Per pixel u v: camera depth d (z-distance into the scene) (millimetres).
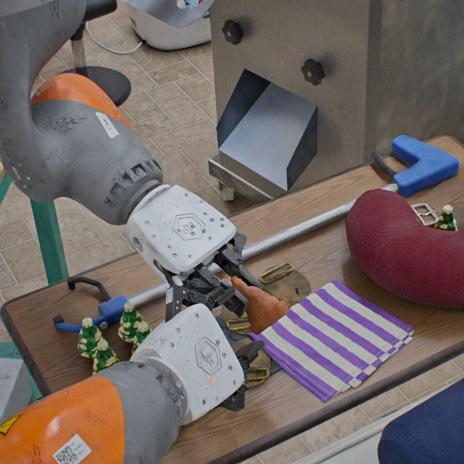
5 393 1892
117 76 3234
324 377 1229
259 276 1370
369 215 1326
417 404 1217
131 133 1232
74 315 1335
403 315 1311
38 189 1197
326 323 1299
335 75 2102
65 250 2600
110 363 1217
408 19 2011
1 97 1160
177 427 957
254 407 1201
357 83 2061
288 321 1298
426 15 2049
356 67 2040
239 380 1066
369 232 1310
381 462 1104
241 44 2300
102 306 1315
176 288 1072
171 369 987
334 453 1162
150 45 3390
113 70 3267
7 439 837
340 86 2106
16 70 1146
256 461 2056
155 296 1339
